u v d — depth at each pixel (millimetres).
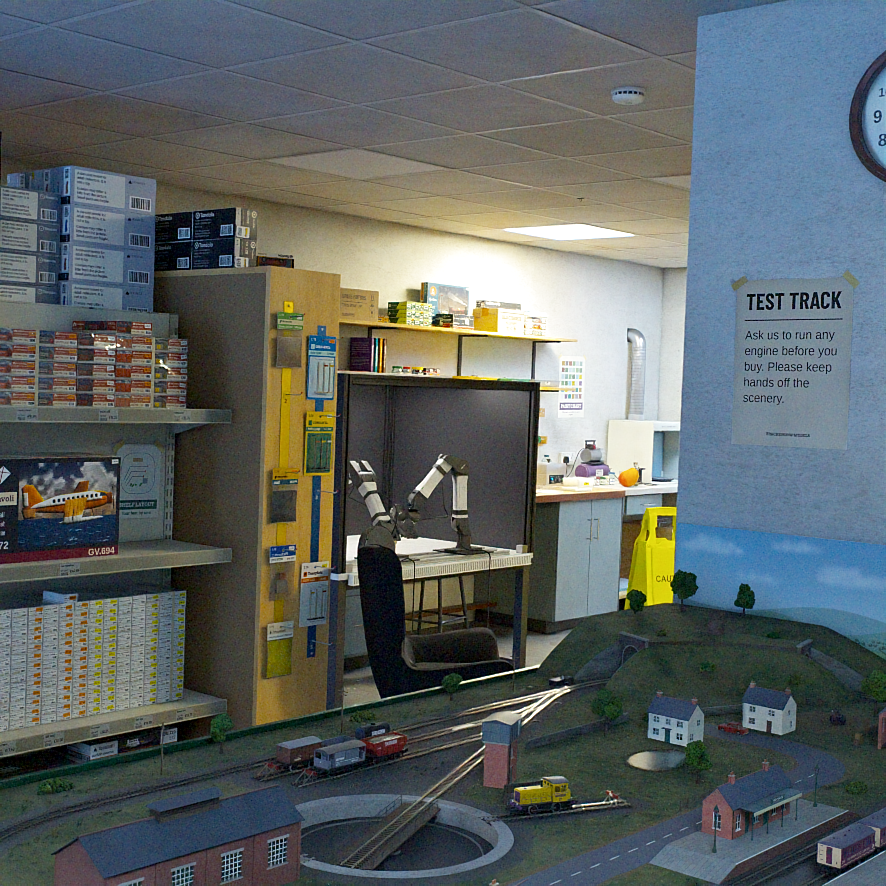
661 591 6140
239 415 3965
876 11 3096
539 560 8274
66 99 4706
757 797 1942
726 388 3354
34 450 3778
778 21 3257
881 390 3092
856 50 3128
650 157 5441
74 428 3871
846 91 3144
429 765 2264
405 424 6823
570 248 8992
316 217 7445
